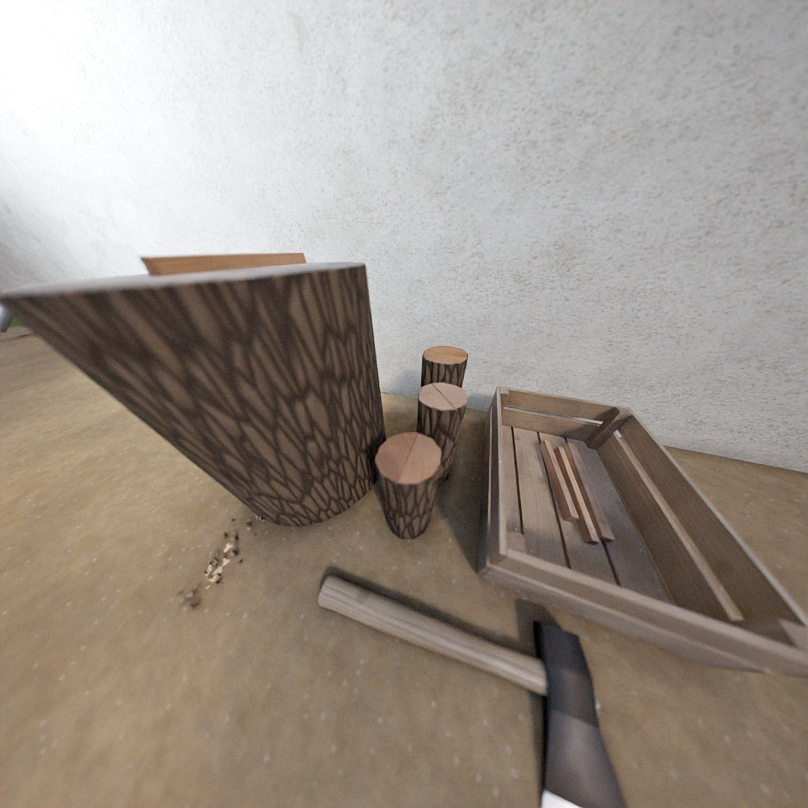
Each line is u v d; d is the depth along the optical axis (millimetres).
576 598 240
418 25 262
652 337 382
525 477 438
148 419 196
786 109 216
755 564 212
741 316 325
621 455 417
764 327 323
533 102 270
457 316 483
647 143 260
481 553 307
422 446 269
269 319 165
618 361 426
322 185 409
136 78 397
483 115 290
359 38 283
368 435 351
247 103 367
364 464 374
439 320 503
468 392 607
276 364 185
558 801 176
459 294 452
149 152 480
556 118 271
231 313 149
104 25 362
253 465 245
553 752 191
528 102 271
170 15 328
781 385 358
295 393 211
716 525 250
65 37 391
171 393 168
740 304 317
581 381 477
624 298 362
